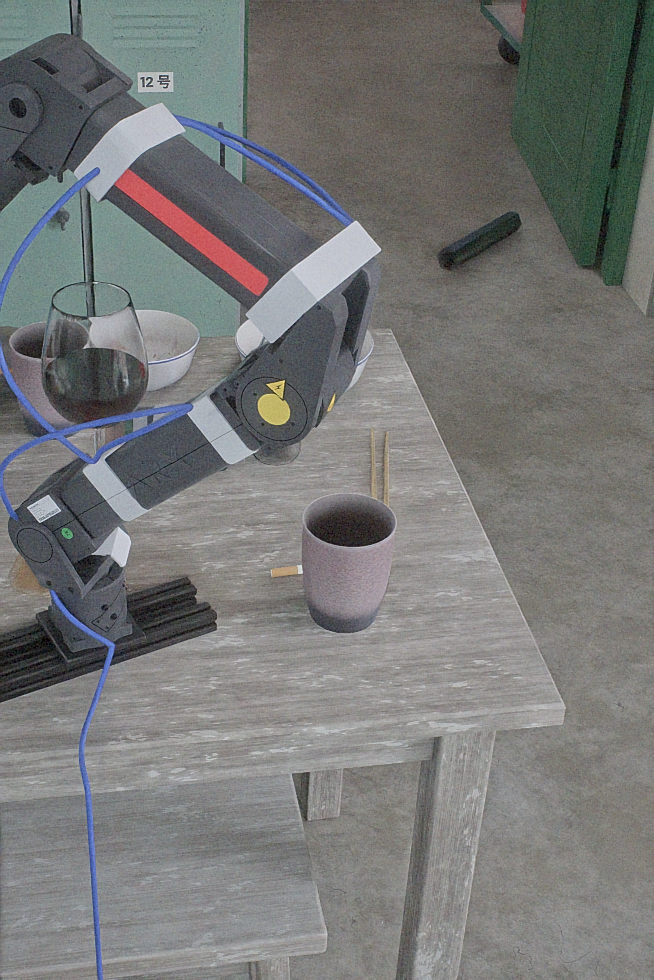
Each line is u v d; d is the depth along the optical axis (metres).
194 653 1.209
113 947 1.308
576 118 3.583
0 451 1.450
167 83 2.435
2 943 1.306
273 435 0.965
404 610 1.270
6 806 1.442
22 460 1.439
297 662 1.206
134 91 2.433
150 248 2.600
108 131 0.910
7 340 1.597
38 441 1.007
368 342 1.561
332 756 1.240
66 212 2.524
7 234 2.536
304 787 2.028
